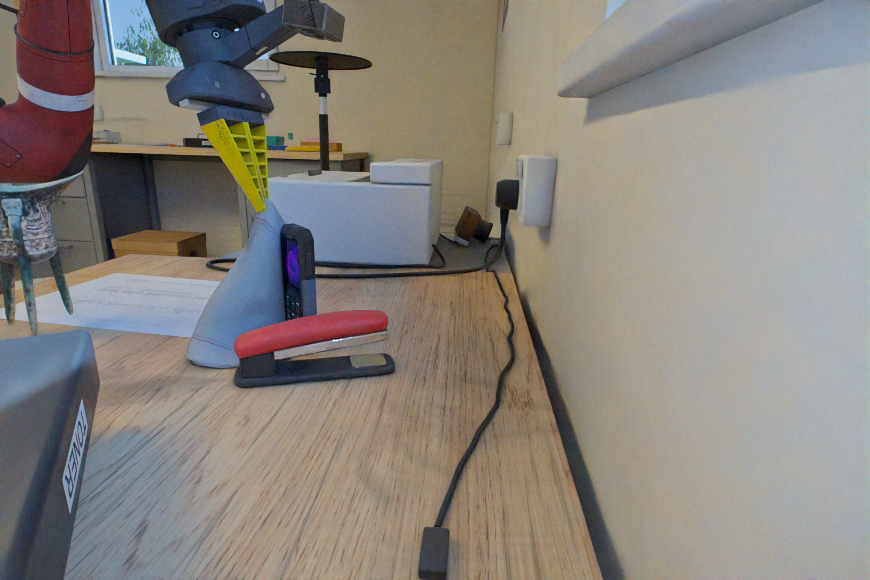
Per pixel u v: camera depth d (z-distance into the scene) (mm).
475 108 2900
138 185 3049
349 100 2944
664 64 252
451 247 1209
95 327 557
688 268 219
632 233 297
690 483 207
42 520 188
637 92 302
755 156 172
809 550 136
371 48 2852
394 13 2790
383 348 527
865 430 119
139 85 3017
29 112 825
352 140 3009
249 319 513
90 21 778
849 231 127
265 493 305
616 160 338
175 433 364
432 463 340
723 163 193
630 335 291
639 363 274
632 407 281
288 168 2516
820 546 132
